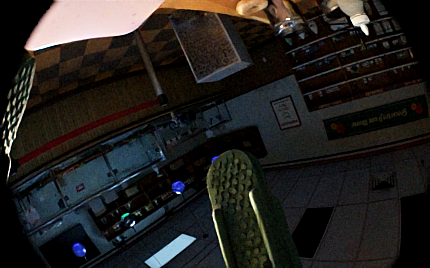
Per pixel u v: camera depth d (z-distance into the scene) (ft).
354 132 12.234
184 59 11.673
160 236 14.202
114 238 12.949
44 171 6.006
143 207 15.434
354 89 11.119
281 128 16.398
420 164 6.758
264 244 0.229
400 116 9.104
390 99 9.362
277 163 18.052
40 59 3.504
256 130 17.847
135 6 0.434
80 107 7.441
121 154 15.093
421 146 7.951
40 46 0.308
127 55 7.313
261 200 0.250
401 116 9.039
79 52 4.832
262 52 14.714
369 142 11.611
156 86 5.192
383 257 4.227
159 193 16.433
